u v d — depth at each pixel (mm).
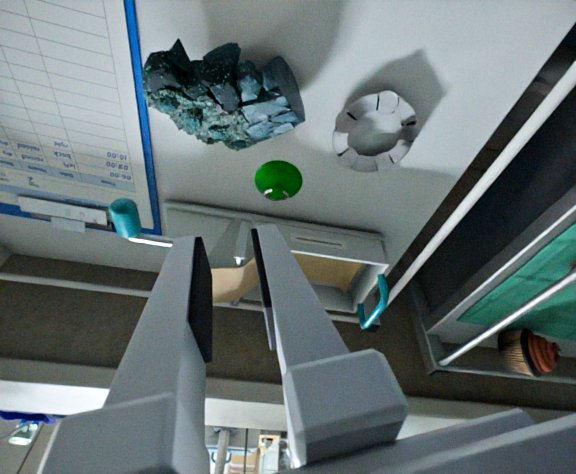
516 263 339
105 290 426
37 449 1659
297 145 305
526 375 463
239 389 430
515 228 366
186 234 330
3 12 227
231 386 430
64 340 457
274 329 73
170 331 61
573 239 306
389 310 613
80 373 405
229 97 224
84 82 262
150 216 378
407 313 617
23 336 450
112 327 484
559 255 324
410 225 383
